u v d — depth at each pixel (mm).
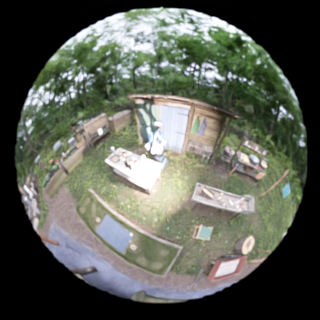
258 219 1347
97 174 2903
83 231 1323
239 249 768
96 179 2733
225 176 2930
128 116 5459
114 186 2616
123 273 669
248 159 2604
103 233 1297
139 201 2358
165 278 679
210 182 2797
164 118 2973
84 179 2666
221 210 2046
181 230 1776
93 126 3602
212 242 1386
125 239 1310
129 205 2245
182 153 3657
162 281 585
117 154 2654
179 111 2584
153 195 2513
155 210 2191
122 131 5126
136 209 2125
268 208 1418
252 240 713
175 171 3153
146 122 3406
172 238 1626
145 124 3492
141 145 4128
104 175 2904
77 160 3090
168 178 2947
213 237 1493
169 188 2688
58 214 1269
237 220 1670
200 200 1747
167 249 1202
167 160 3500
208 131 3218
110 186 2621
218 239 1408
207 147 3465
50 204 1321
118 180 2811
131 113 5603
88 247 987
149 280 599
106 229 1394
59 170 2152
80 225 1427
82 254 669
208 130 3150
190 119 2638
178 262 1088
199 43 3575
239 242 987
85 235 1253
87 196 1902
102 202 1904
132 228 1527
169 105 2609
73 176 2665
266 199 1767
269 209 1354
